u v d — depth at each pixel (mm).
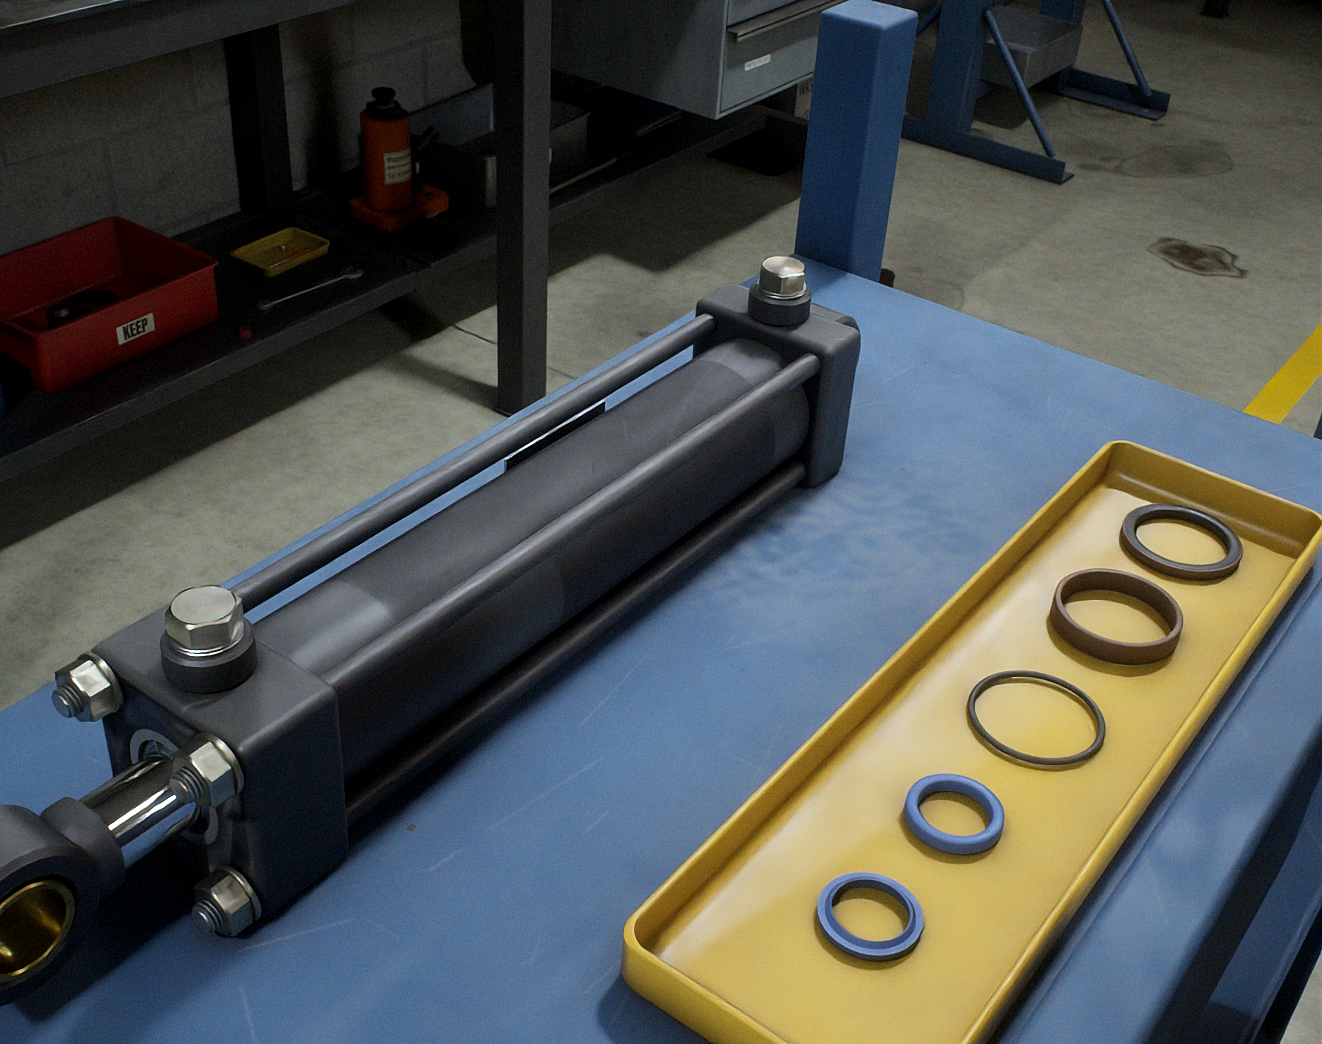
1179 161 3987
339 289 2682
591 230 3438
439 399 2790
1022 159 3843
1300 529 655
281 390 2786
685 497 598
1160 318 3224
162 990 445
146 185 2795
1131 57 4235
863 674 579
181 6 1819
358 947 461
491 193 2985
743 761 537
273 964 454
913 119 3982
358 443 2652
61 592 2270
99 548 2364
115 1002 440
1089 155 3995
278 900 466
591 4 2983
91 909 432
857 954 462
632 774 528
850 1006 449
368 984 450
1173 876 315
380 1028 438
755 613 606
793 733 550
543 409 595
